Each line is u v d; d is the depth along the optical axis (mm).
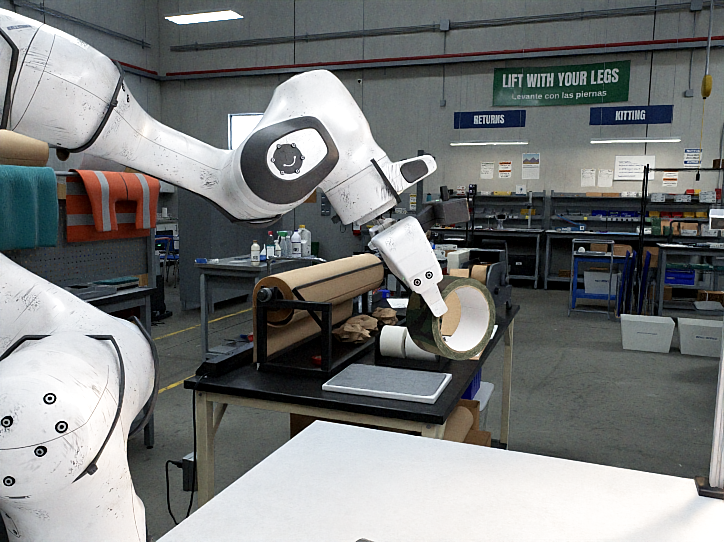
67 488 447
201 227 7412
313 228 11873
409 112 10971
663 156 9660
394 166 723
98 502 492
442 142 10829
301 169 668
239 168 668
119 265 3190
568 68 9971
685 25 9356
